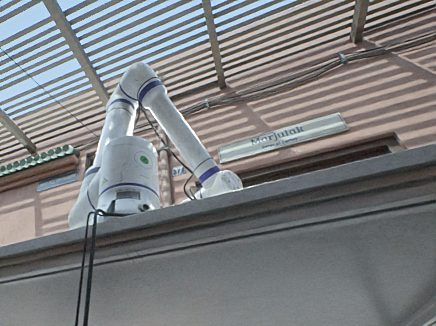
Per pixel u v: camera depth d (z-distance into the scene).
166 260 0.681
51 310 1.001
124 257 0.563
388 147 2.183
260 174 2.479
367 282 0.792
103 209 0.662
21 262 0.648
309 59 2.906
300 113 2.603
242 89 2.998
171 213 0.544
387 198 0.421
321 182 0.462
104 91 3.231
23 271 0.628
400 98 2.308
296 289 0.836
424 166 0.424
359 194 0.449
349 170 0.454
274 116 2.698
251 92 2.942
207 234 0.503
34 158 3.469
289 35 3.211
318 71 2.780
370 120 2.308
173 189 2.703
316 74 2.769
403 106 2.263
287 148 2.465
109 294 0.870
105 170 0.757
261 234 0.495
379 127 2.248
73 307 0.974
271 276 0.759
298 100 2.688
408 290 0.842
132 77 1.181
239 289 0.836
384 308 0.983
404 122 2.193
